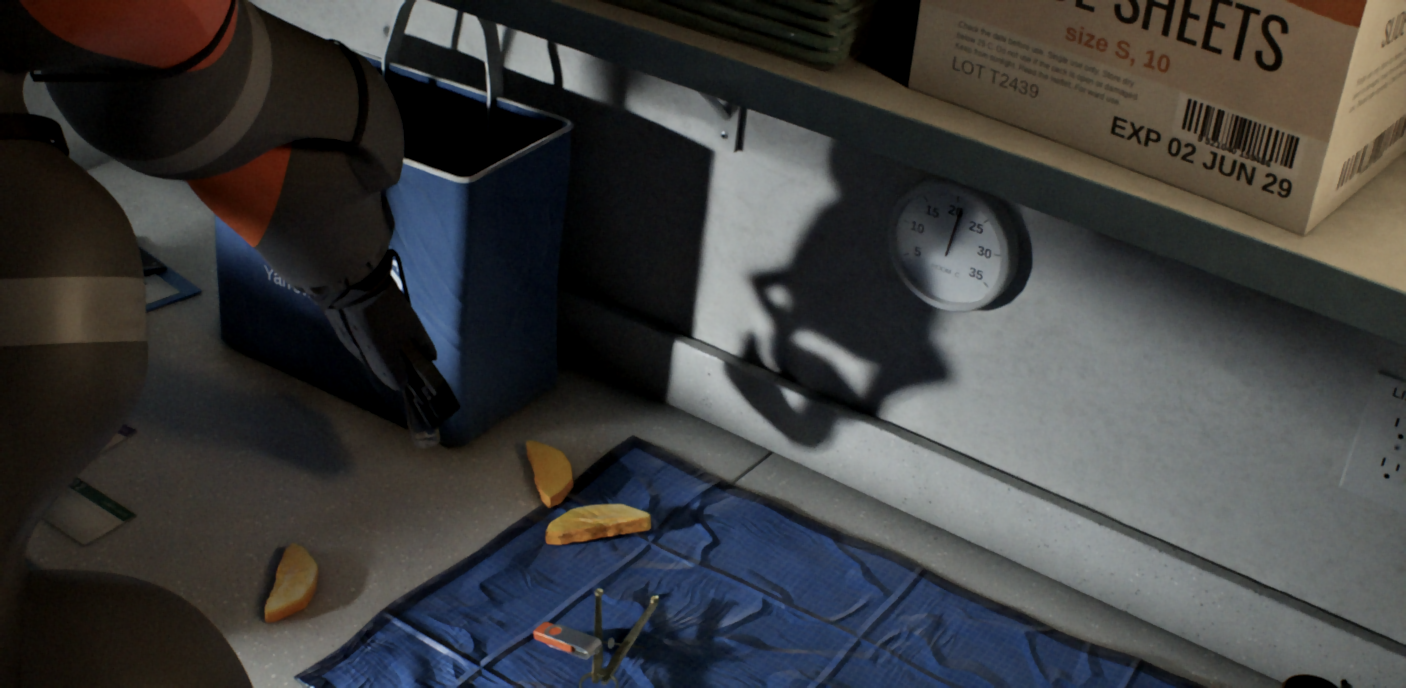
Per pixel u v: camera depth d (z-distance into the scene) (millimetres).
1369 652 1379
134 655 812
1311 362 1334
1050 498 1527
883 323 1579
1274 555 1423
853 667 1426
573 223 1768
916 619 1487
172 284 1890
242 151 1065
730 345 1704
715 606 1483
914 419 1602
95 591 836
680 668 1408
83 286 812
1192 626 1478
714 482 1642
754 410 1692
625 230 1728
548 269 1680
